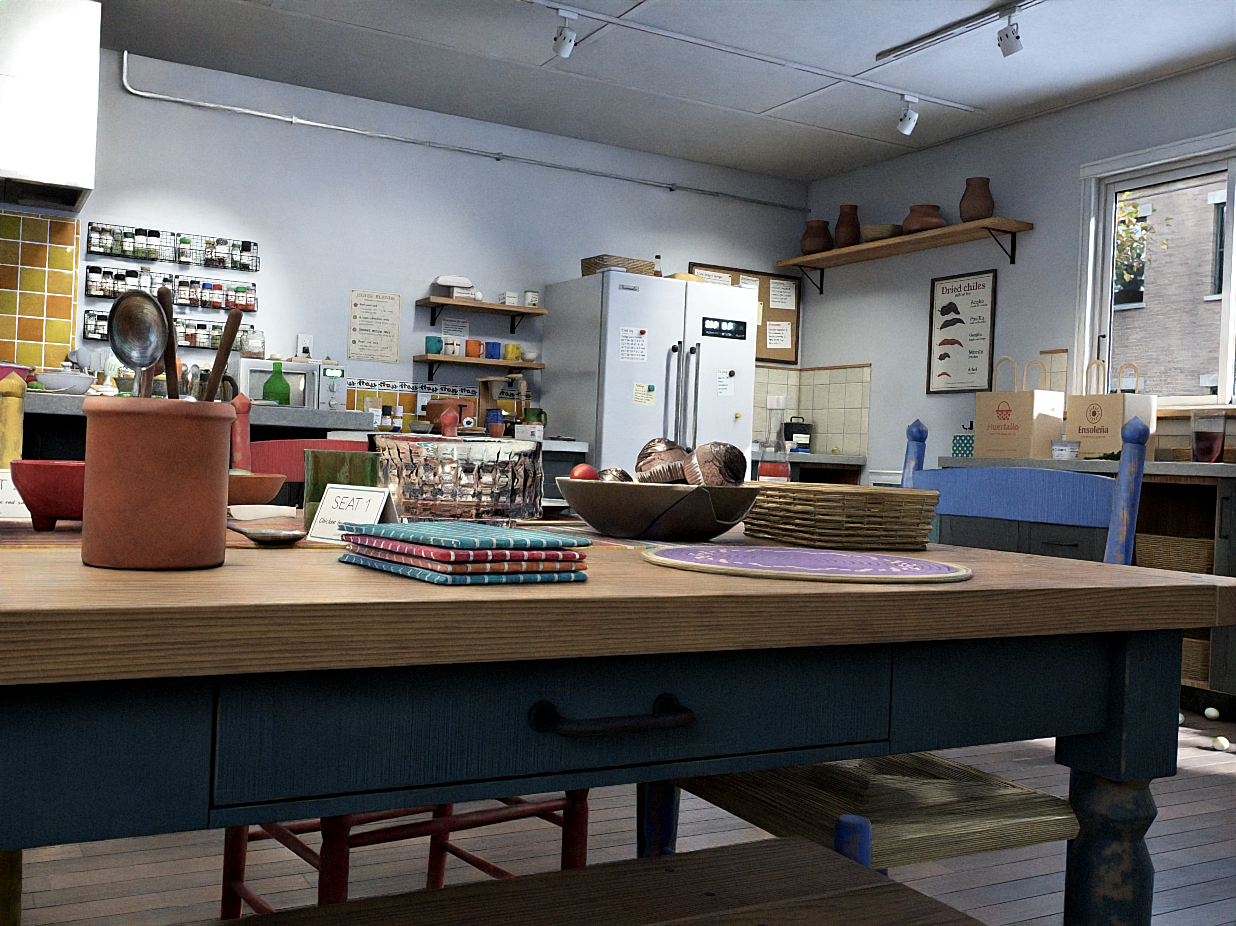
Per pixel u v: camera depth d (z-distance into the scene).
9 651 0.607
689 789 1.546
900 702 0.983
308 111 5.900
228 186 5.722
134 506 0.799
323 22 4.982
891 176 6.749
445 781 0.789
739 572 0.950
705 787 1.513
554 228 6.570
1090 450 4.982
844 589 0.882
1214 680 4.251
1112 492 1.480
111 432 0.802
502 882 1.081
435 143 6.179
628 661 0.854
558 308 6.357
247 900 1.815
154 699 0.700
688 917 1.018
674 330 6.063
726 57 5.196
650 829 1.605
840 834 1.256
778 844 1.224
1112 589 1.014
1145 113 5.308
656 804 1.602
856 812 1.336
